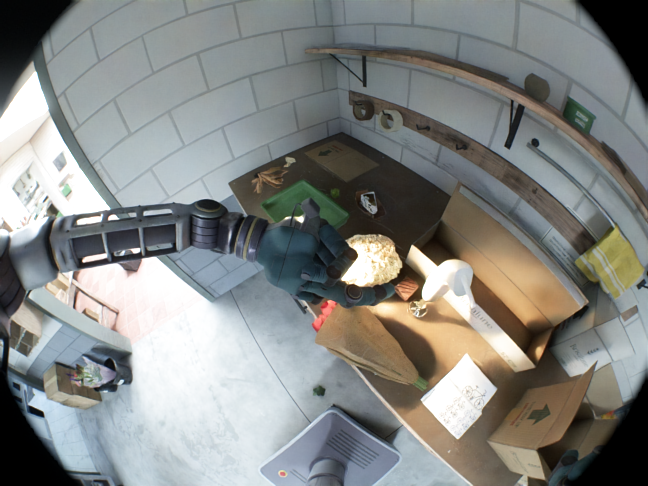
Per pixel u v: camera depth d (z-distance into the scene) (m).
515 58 0.300
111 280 1.827
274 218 0.876
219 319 1.537
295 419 1.075
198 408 1.088
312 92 1.015
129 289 1.739
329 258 0.403
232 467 0.810
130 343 1.358
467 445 0.319
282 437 0.992
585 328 0.267
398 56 0.445
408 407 0.437
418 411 0.425
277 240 0.346
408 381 0.458
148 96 0.549
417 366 0.505
